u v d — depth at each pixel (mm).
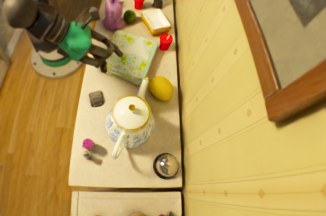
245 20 280
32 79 1405
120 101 485
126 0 846
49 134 1284
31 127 1269
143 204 555
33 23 313
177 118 666
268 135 256
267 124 260
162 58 752
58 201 1133
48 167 1199
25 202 1075
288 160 215
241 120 326
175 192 588
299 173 195
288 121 221
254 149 284
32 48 1508
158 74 719
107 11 677
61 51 401
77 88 1463
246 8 276
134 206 547
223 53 404
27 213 1052
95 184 529
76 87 1465
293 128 212
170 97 645
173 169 555
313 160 179
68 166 1234
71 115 1373
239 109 335
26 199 1084
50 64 1400
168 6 888
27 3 275
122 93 658
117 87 662
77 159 544
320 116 175
